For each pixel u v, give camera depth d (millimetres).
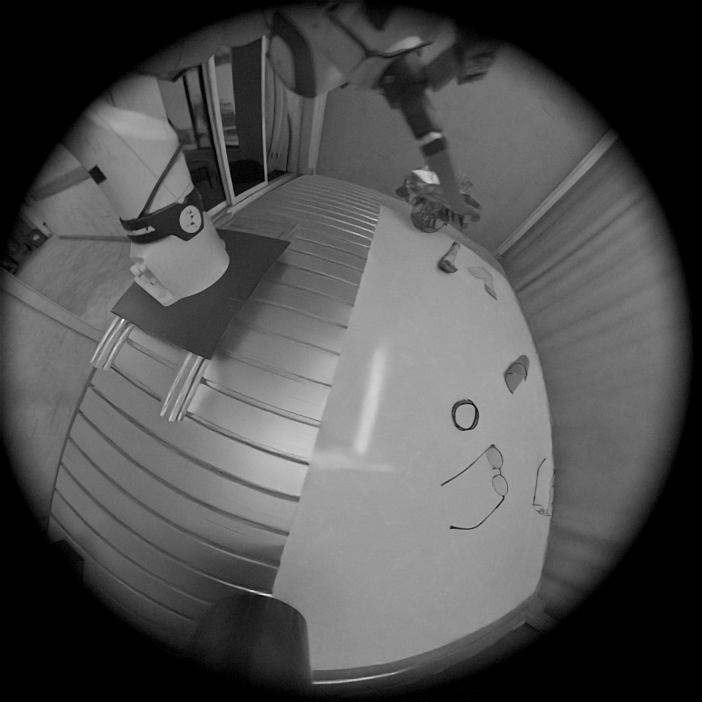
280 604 95
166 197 104
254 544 137
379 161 573
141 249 131
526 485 236
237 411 208
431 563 153
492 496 217
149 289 197
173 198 112
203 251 195
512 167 363
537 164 292
